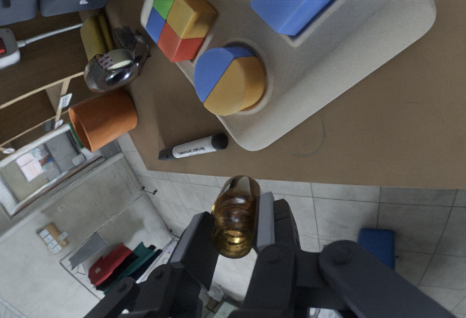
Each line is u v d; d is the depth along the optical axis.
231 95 0.130
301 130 0.162
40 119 0.486
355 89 0.120
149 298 0.056
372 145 0.132
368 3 0.074
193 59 0.167
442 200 0.700
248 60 0.122
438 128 0.096
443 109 0.089
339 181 0.165
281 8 0.083
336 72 0.106
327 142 0.153
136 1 0.178
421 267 0.925
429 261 0.872
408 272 1.005
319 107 0.133
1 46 0.166
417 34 0.072
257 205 0.086
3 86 0.197
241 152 0.215
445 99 0.086
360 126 0.131
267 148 0.192
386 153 0.128
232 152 0.223
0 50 0.165
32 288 1.572
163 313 0.051
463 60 0.069
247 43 0.128
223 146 0.209
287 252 0.054
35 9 0.129
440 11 0.064
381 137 0.125
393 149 0.123
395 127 0.115
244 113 0.161
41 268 1.712
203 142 0.218
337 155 0.154
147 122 0.296
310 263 0.052
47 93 0.489
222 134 0.210
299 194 1.235
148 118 0.288
